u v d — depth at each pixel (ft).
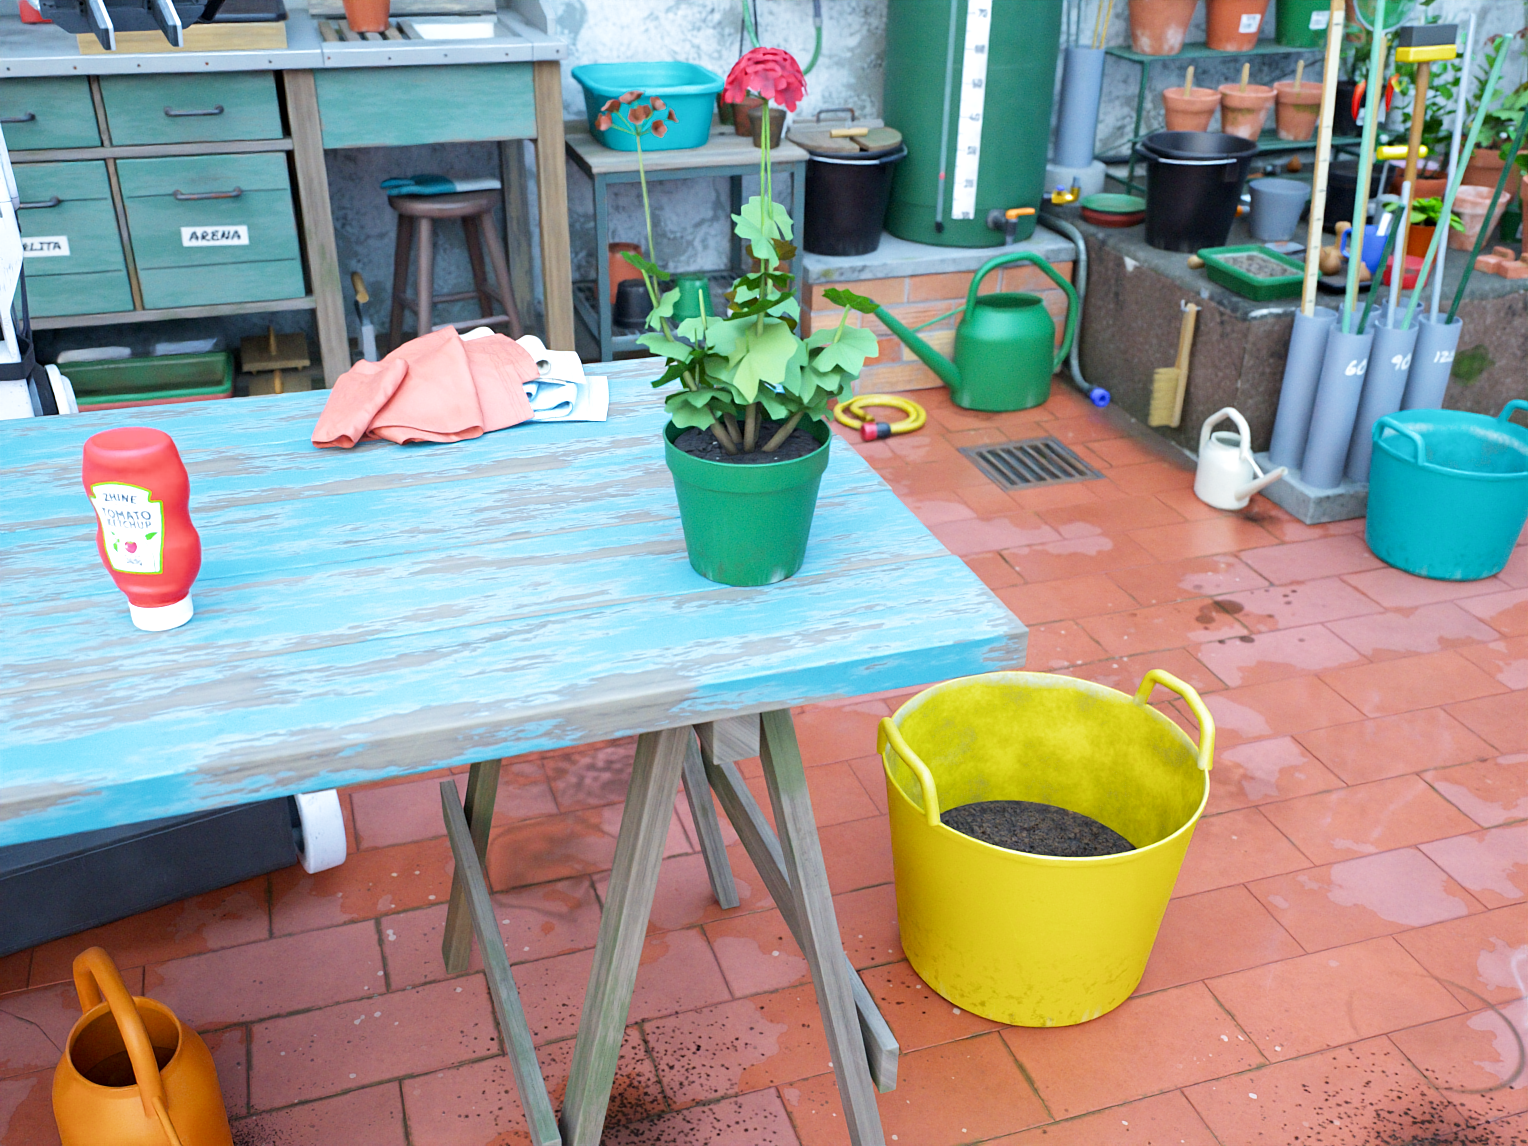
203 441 4.884
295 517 4.396
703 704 3.646
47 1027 5.942
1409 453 9.936
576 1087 4.476
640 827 4.029
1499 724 7.996
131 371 10.671
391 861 6.855
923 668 3.818
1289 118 12.356
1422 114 9.811
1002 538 9.878
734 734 3.881
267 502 4.495
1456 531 9.183
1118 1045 5.919
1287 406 10.224
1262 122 12.228
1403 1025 6.046
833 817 7.186
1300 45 12.804
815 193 11.486
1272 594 9.241
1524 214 11.203
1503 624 8.949
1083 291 12.090
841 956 4.515
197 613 3.887
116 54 8.970
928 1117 5.586
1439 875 6.880
